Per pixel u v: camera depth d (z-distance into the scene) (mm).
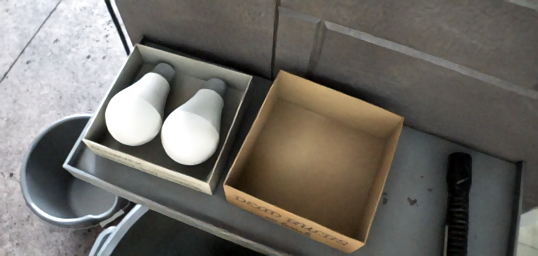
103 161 426
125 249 632
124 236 605
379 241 393
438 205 409
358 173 420
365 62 382
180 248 840
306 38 384
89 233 1274
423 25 314
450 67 344
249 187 413
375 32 342
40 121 1446
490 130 397
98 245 644
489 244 391
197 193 413
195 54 485
